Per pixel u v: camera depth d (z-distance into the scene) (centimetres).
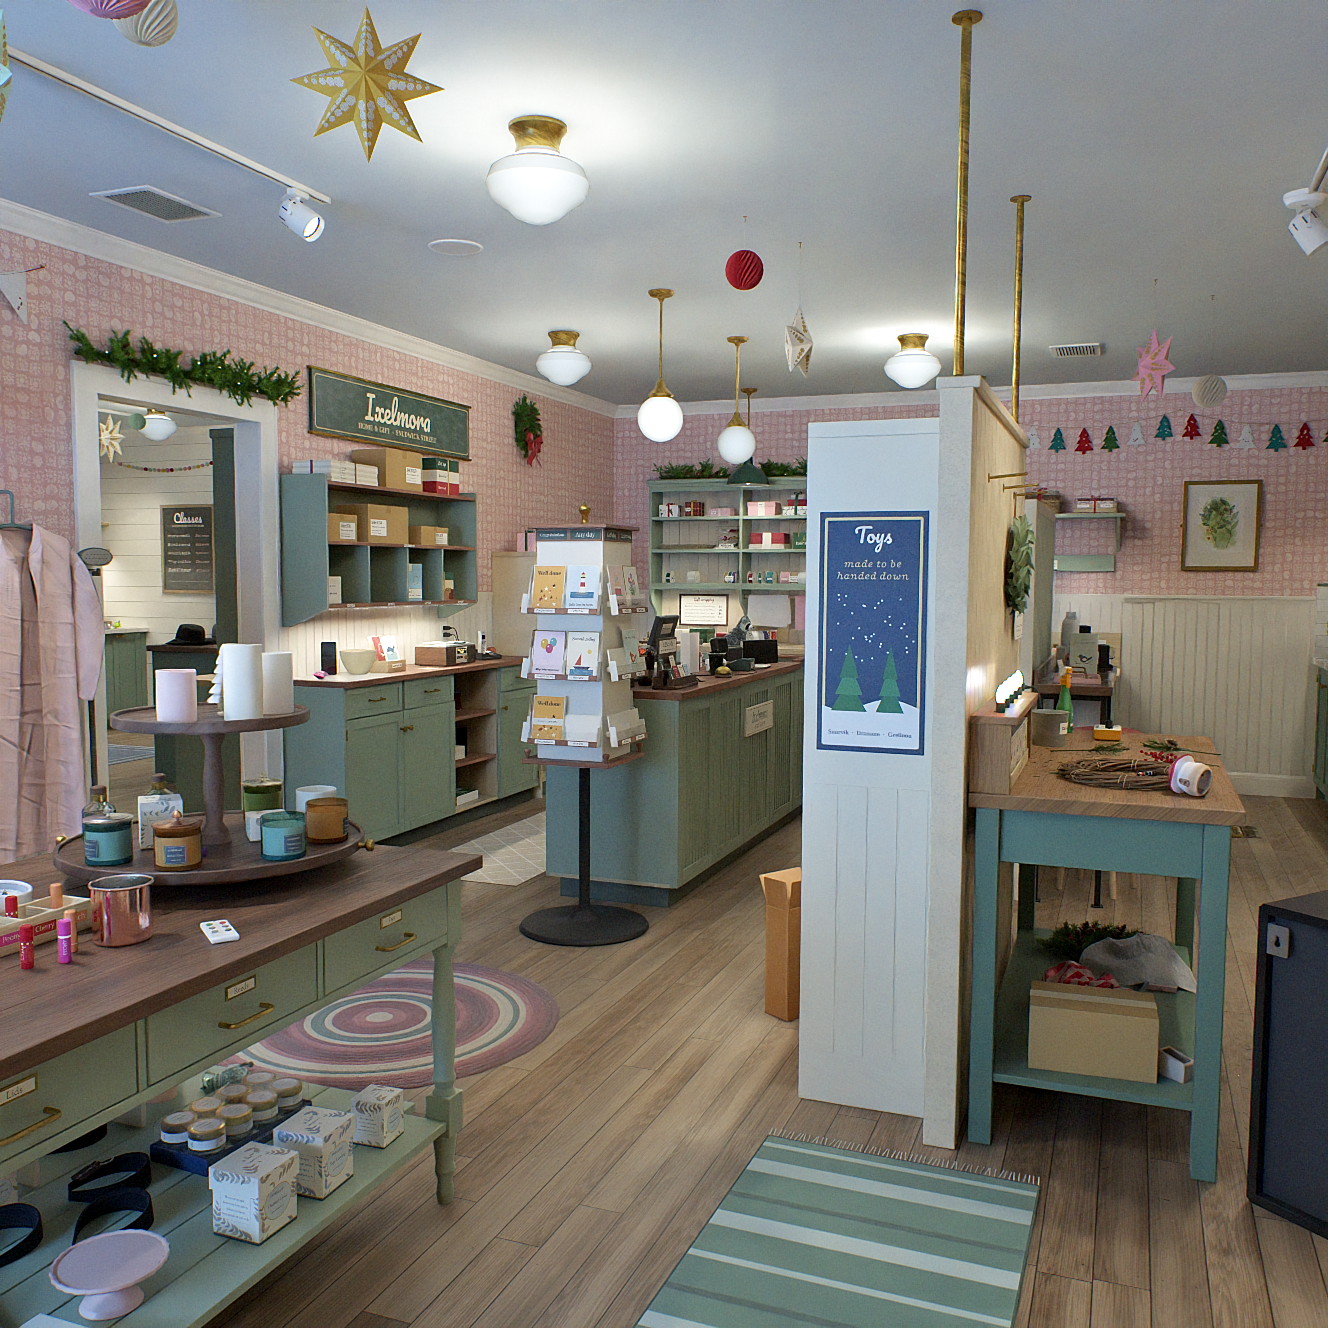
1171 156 372.9
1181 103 331.3
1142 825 283.8
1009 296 559.6
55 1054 163.0
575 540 458.1
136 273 487.2
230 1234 219.2
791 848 626.3
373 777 590.9
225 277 526.3
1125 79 315.6
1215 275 518.7
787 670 655.9
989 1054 298.4
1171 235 458.7
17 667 397.2
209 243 477.6
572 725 460.7
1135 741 389.5
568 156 376.0
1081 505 795.7
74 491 461.6
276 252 490.4
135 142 366.0
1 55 217.0
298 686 574.0
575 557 459.2
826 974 321.2
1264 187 401.9
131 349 471.0
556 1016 384.2
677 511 901.7
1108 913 508.2
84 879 228.6
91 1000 176.6
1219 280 527.4
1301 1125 264.8
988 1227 261.5
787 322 619.7
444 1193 270.0
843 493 311.0
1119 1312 231.9
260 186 406.9
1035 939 400.4
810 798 319.7
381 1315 229.7
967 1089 322.1
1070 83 318.3
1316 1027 261.1
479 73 314.2
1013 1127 309.8
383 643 620.9
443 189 409.0
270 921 217.2
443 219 443.5
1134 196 412.2
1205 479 788.1
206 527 1081.8
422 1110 317.6
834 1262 247.8
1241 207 423.7
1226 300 565.1
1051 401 819.0
